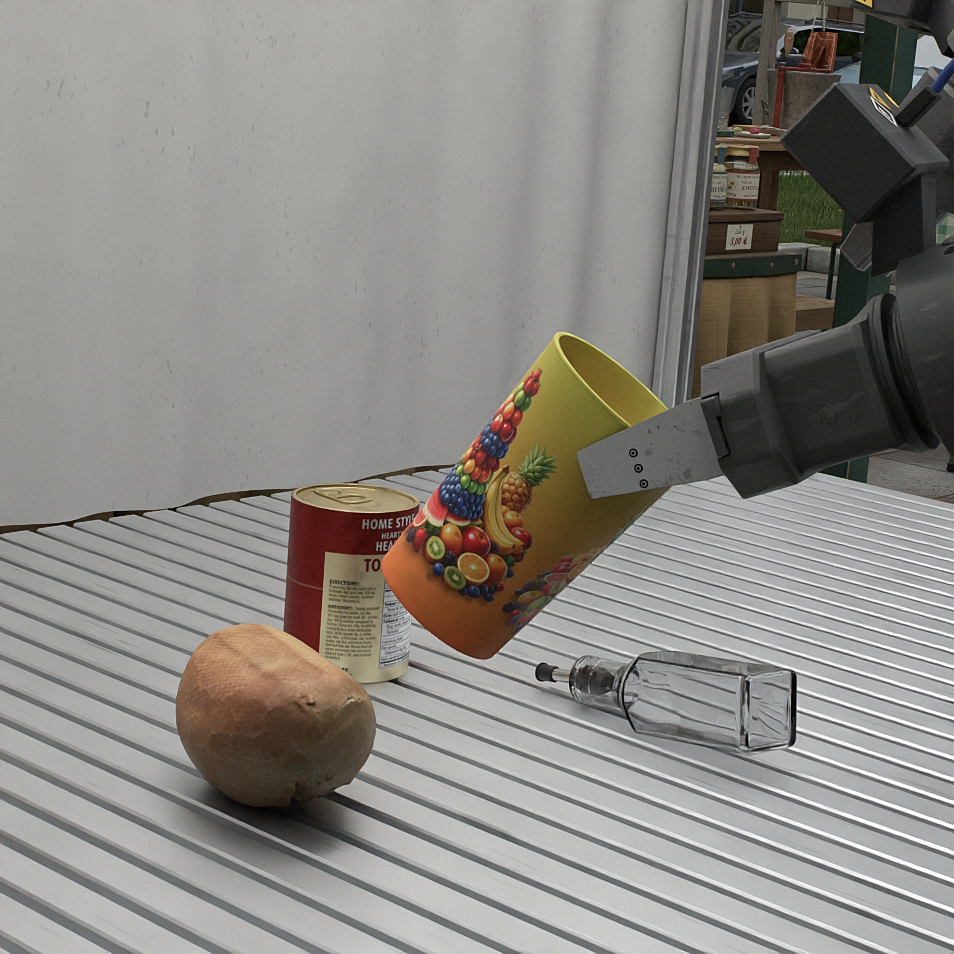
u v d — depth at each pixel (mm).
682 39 2154
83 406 1703
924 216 846
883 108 855
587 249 2126
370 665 1359
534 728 1302
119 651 1398
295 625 1364
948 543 1864
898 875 1114
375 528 1339
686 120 2158
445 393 2010
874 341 840
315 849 1090
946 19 1303
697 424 857
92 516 2290
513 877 1086
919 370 819
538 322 2094
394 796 1171
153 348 1739
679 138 2164
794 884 1097
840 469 3374
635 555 1739
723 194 3146
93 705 1281
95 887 1034
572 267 2102
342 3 1813
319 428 1888
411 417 1989
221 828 1108
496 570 906
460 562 909
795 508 1955
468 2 1933
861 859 1132
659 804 1196
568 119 2061
